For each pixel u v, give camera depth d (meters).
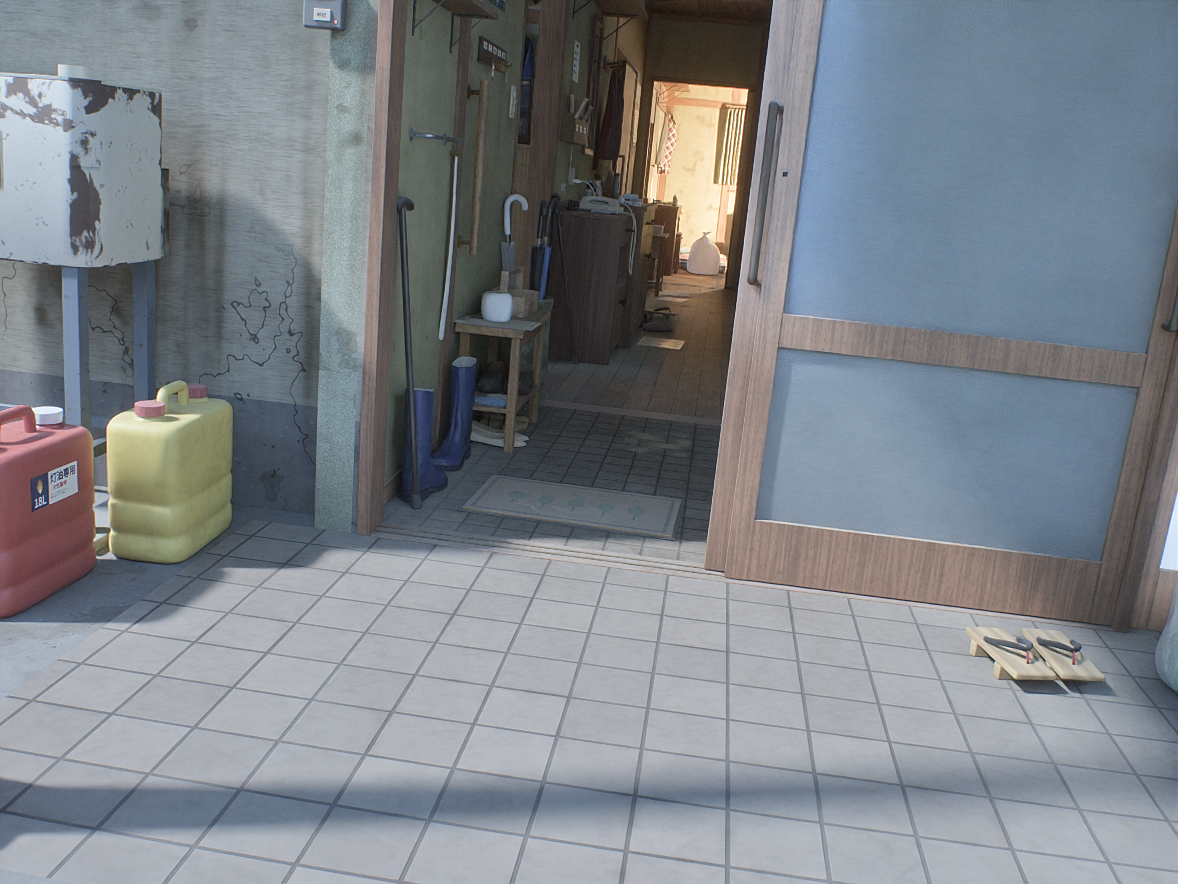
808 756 1.885
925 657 2.341
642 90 9.607
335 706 1.904
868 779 1.827
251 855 1.480
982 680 2.251
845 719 2.031
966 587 2.624
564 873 1.508
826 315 2.526
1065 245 2.421
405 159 2.857
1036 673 2.196
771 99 2.451
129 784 1.613
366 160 2.545
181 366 2.835
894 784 1.818
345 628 2.220
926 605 2.637
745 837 1.632
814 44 2.376
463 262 3.656
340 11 2.442
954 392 2.530
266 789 1.637
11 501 2.061
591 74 6.090
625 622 2.382
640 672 2.148
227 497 2.678
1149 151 2.352
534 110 5.156
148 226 2.561
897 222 2.456
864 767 1.864
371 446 2.708
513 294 4.083
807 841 1.635
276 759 1.721
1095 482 2.538
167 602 2.258
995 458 2.555
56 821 1.507
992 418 2.533
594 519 3.033
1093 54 2.320
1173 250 2.382
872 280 2.494
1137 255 2.406
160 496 2.401
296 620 2.234
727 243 13.543
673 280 10.476
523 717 1.930
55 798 1.559
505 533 2.882
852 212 2.463
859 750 1.921
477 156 3.468
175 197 2.728
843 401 2.568
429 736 1.836
